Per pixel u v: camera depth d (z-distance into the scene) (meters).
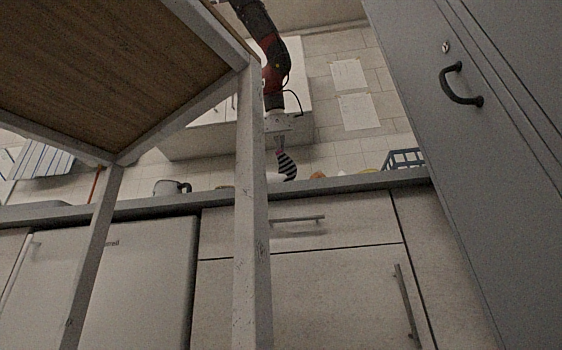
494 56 0.395
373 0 0.876
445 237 0.661
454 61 0.491
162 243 0.749
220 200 0.753
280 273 0.666
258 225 0.265
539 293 0.364
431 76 0.575
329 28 2.041
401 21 0.689
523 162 0.366
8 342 0.676
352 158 1.451
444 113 0.542
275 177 0.808
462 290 0.602
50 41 0.354
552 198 0.330
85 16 0.328
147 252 0.742
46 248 0.793
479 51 0.425
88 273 0.477
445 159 0.558
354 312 0.602
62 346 0.417
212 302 0.655
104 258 0.751
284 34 2.083
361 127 1.548
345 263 0.656
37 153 1.682
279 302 0.634
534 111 0.340
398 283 0.618
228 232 0.737
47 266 0.764
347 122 1.580
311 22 2.037
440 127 0.563
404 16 0.669
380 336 0.574
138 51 0.375
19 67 0.387
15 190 1.676
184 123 0.478
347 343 0.576
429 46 0.569
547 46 0.314
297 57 1.475
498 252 0.434
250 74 0.365
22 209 0.987
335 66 1.826
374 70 1.759
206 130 1.366
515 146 0.376
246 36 2.108
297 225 0.720
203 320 0.638
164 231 0.766
